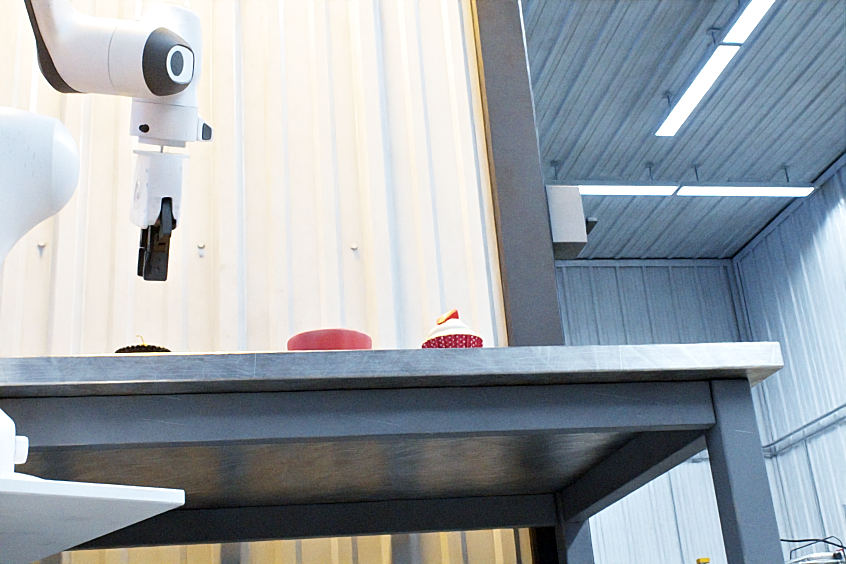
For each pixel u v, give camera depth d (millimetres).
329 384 1118
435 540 1781
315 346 1329
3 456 854
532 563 1793
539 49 7123
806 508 9453
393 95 2098
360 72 2086
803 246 9479
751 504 1158
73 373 1055
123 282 1855
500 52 2155
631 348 1166
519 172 2055
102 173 1933
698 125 8245
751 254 10375
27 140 1011
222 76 2027
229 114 1999
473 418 1149
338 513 1700
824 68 7625
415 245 1982
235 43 2063
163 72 1363
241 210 1944
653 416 1184
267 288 1902
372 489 1633
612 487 1530
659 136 8346
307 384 1112
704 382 1211
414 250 1978
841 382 8911
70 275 1830
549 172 8761
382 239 1953
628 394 1190
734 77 7644
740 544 1142
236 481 1510
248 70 2065
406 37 2147
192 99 1471
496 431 1149
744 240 10397
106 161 1943
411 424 1135
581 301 10329
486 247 2003
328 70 2088
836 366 8995
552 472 1618
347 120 2060
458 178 2051
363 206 1991
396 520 1711
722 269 10702
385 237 1956
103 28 1363
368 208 1978
